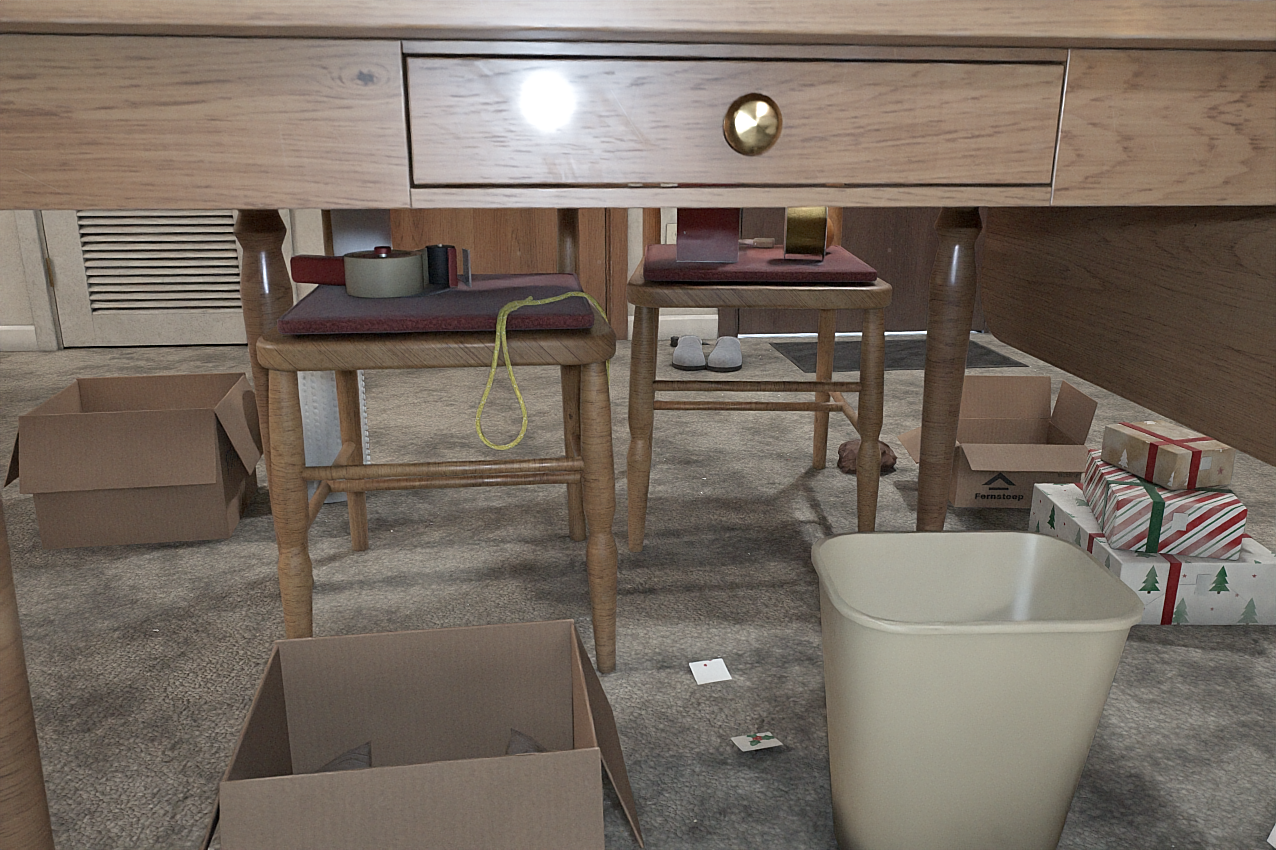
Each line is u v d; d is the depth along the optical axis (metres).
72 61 0.548
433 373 2.879
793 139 0.601
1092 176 0.629
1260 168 0.639
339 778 0.786
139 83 0.555
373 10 0.499
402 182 0.585
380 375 2.853
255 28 0.509
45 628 1.411
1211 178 0.637
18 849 0.673
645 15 0.513
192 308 3.187
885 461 2.047
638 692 1.256
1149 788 1.078
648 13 0.513
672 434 2.315
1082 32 0.540
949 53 0.597
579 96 0.580
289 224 3.119
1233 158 0.635
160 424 1.639
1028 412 2.007
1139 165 0.630
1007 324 1.498
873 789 0.892
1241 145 0.633
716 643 1.376
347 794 0.786
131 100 0.557
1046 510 1.670
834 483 2.001
